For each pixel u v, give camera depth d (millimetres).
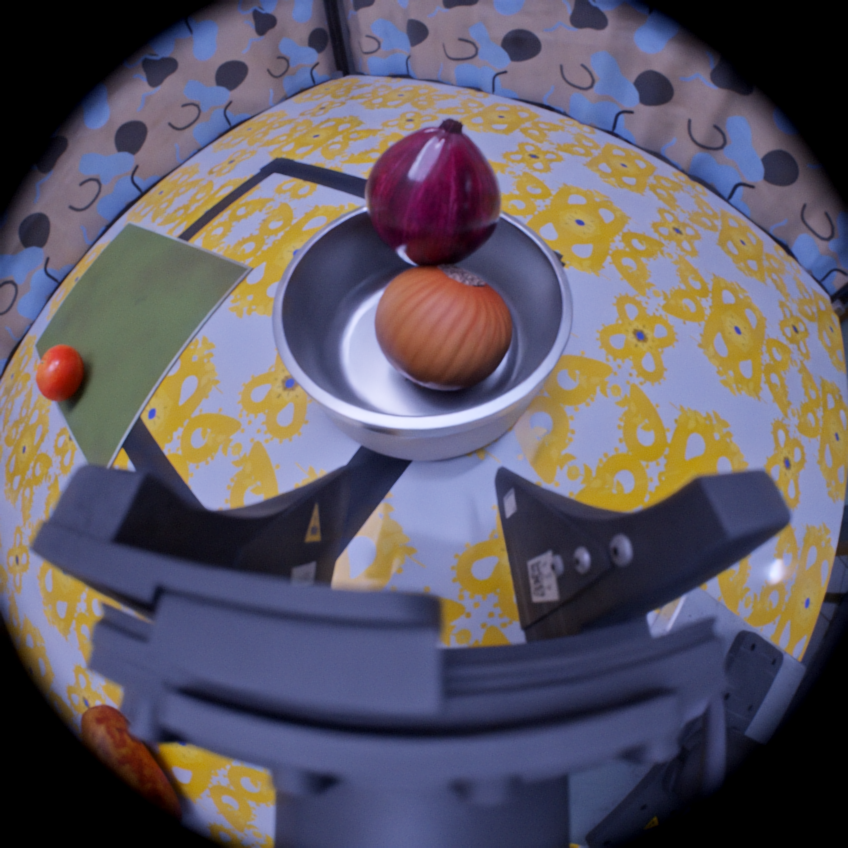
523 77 368
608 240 277
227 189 338
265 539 68
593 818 107
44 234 252
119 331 266
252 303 264
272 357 244
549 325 174
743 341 239
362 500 208
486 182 134
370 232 206
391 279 245
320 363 206
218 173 360
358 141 354
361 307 241
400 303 159
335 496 125
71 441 229
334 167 332
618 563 53
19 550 189
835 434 201
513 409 155
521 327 221
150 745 137
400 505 206
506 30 289
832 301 260
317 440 221
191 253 293
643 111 305
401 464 214
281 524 77
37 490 212
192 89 309
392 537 200
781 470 197
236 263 280
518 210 291
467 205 134
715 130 253
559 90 362
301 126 391
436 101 401
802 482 191
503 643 176
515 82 381
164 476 216
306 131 381
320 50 415
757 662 126
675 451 209
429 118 374
